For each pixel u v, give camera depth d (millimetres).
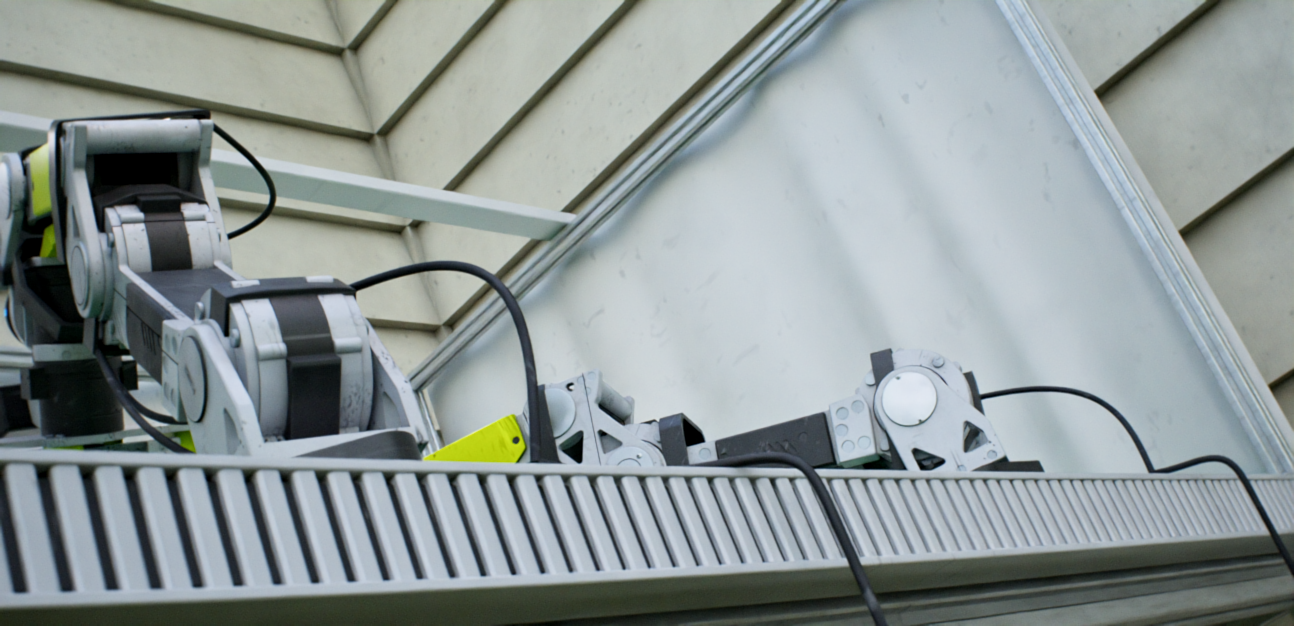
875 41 1490
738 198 1598
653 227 1664
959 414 1001
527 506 502
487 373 1833
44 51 1937
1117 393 1304
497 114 2120
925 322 1424
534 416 567
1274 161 1376
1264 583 1001
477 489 489
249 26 2252
